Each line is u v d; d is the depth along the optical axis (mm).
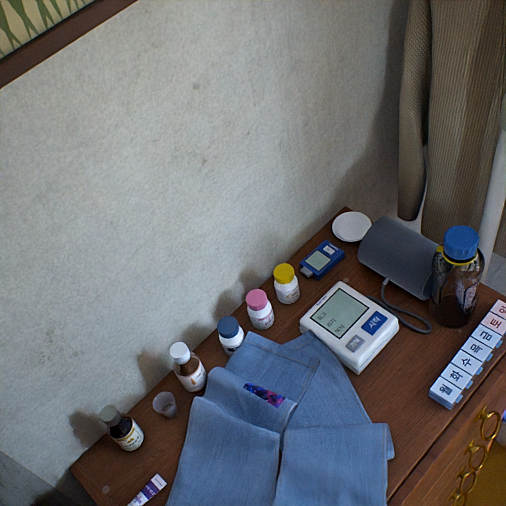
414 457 950
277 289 1136
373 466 935
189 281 1024
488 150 1062
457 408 986
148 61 732
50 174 711
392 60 1143
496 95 971
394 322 1054
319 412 1018
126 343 984
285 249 1209
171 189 877
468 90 989
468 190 1163
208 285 1073
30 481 897
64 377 914
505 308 1054
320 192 1196
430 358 1048
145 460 1022
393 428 984
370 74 1111
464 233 935
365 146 1235
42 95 653
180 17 734
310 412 1021
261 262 1166
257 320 1110
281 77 930
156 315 1005
